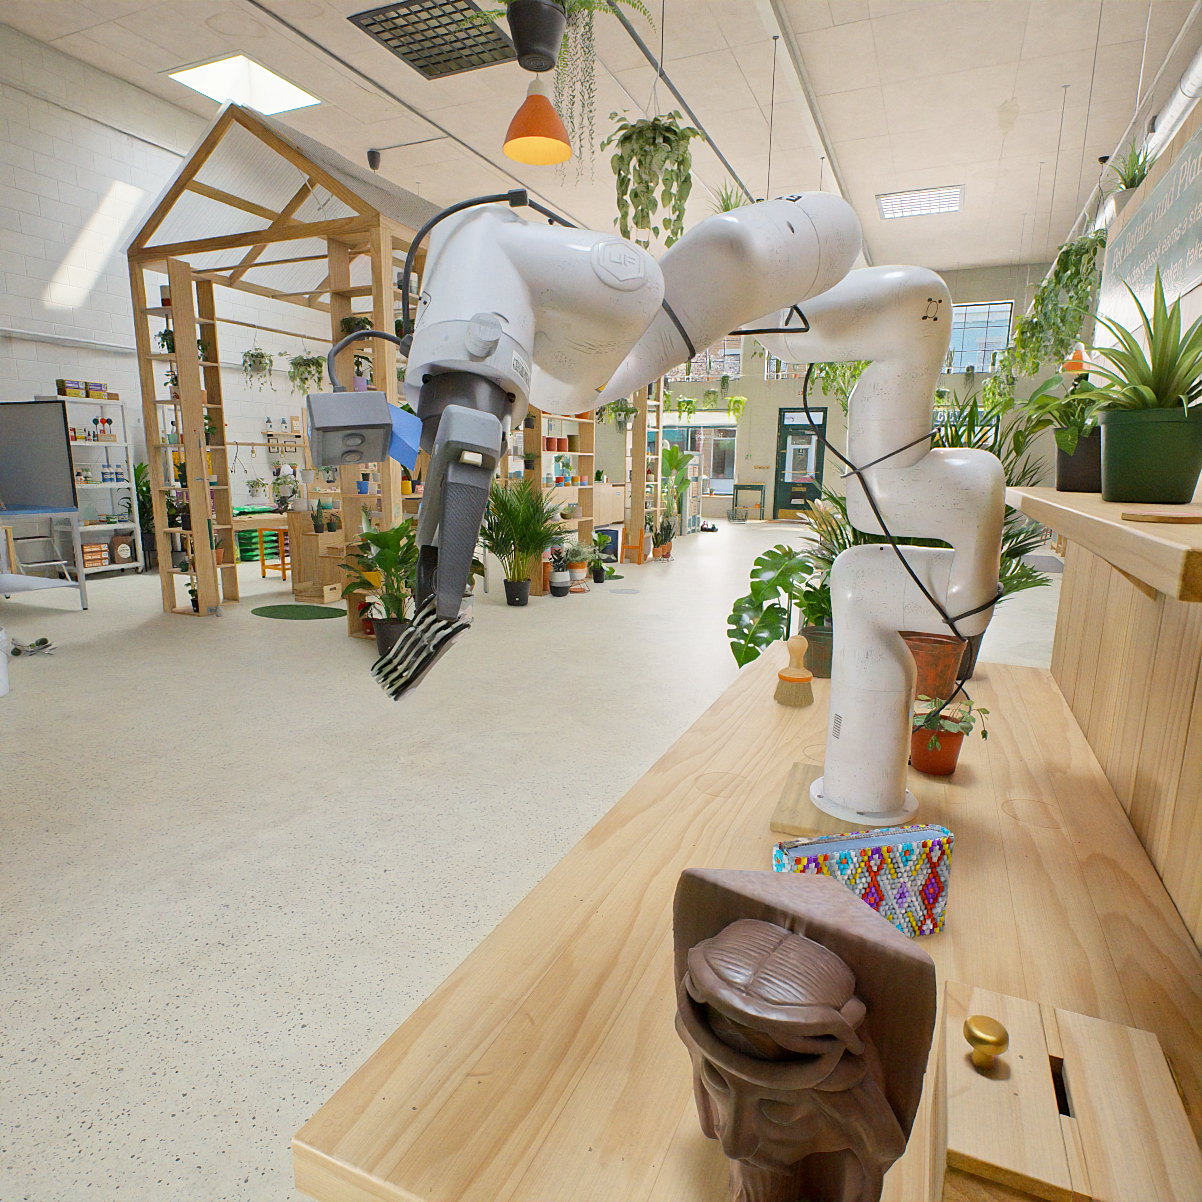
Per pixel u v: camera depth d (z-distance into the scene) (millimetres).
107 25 7144
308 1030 1730
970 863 800
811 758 1081
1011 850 829
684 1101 497
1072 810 928
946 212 12029
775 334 768
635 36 4018
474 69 7835
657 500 10113
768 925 414
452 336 430
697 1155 458
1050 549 12279
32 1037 1698
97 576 8200
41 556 7873
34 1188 1348
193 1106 1523
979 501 741
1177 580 252
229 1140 1448
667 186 4319
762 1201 399
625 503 10225
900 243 13765
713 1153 459
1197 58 6669
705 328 598
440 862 2461
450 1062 526
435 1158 454
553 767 3239
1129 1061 405
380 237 4870
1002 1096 382
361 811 2809
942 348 726
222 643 5320
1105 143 9430
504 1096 499
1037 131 9118
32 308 7589
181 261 5751
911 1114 378
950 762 1020
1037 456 15547
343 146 9832
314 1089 1568
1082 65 7614
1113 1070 399
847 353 735
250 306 9925
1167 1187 334
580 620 6260
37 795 2905
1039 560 10742
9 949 1999
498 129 9268
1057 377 816
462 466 373
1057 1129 363
